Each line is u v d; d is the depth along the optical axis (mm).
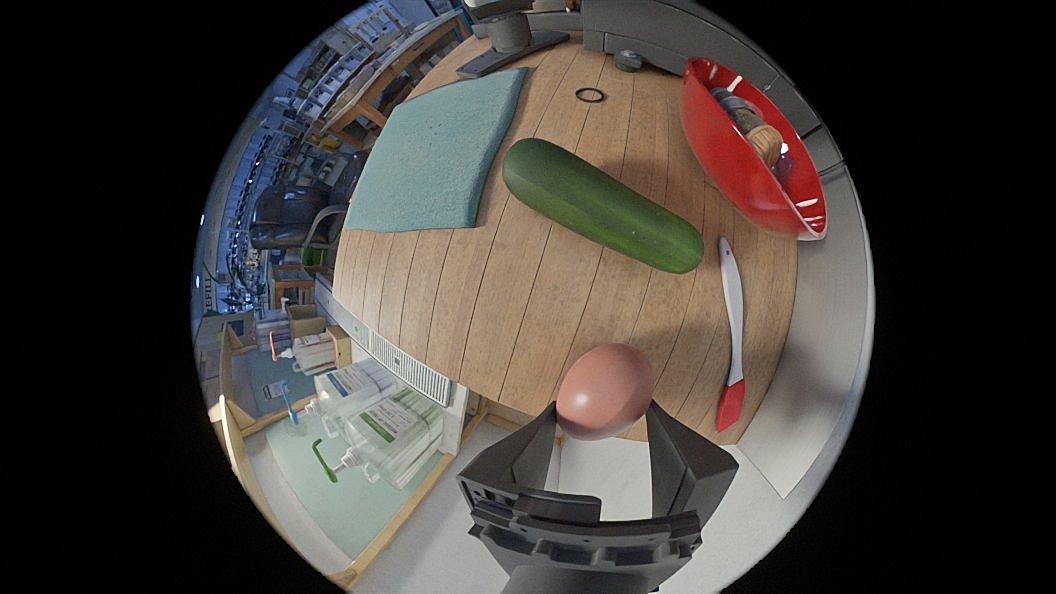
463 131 139
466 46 130
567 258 137
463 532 322
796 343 70
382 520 215
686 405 125
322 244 627
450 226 147
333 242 699
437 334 162
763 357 101
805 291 63
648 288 127
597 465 472
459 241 152
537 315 144
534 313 144
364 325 669
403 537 201
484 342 154
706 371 119
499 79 125
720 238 106
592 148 124
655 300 127
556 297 140
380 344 651
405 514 280
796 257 76
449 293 157
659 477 56
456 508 420
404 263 165
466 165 140
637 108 109
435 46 535
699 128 62
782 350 91
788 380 69
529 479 70
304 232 487
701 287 117
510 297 147
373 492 301
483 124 134
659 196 118
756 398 102
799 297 73
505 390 154
